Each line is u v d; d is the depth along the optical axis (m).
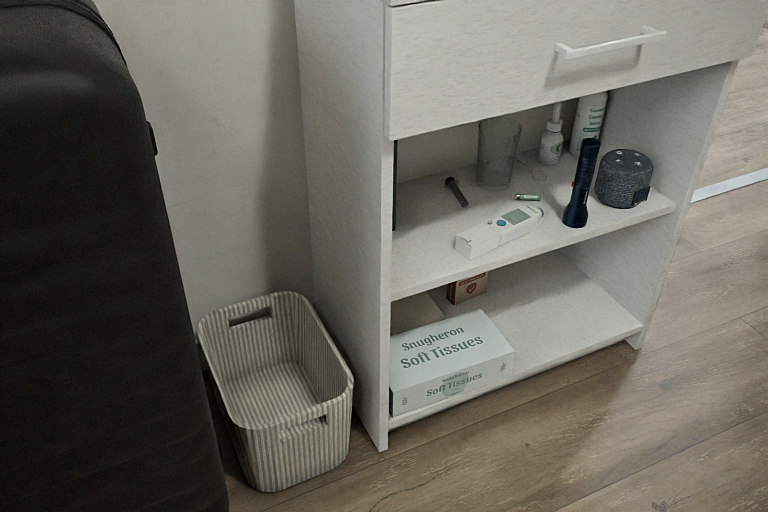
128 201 0.600
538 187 1.184
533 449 1.158
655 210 1.133
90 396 0.695
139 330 0.680
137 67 0.932
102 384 0.695
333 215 1.036
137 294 0.655
